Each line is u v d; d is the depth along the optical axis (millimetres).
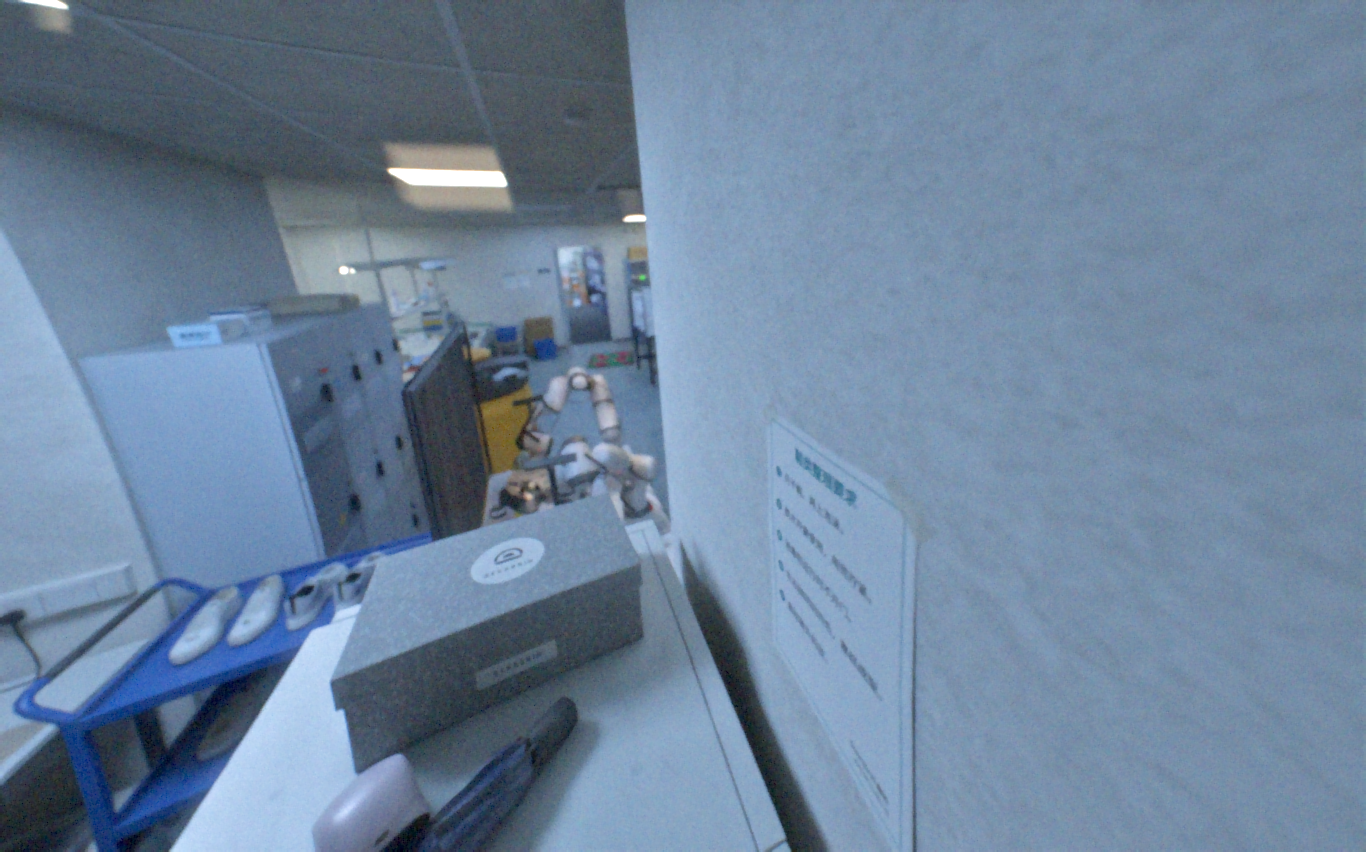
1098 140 188
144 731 1940
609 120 1776
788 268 414
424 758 563
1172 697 196
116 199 1996
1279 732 172
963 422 261
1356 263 142
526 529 753
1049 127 203
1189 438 175
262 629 1712
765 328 472
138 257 2030
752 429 539
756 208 457
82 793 1512
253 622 1711
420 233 8622
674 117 651
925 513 298
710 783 513
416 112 1624
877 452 333
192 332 1867
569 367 8346
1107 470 200
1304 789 171
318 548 2078
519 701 613
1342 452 148
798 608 485
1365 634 152
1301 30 146
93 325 1808
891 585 339
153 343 1962
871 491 345
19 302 1654
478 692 599
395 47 1125
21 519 1760
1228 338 163
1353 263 142
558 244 9475
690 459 818
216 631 1712
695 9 535
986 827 296
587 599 633
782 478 479
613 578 644
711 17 498
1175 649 191
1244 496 166
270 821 531
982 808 296
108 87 1468
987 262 235
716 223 559
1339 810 165
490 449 3643
